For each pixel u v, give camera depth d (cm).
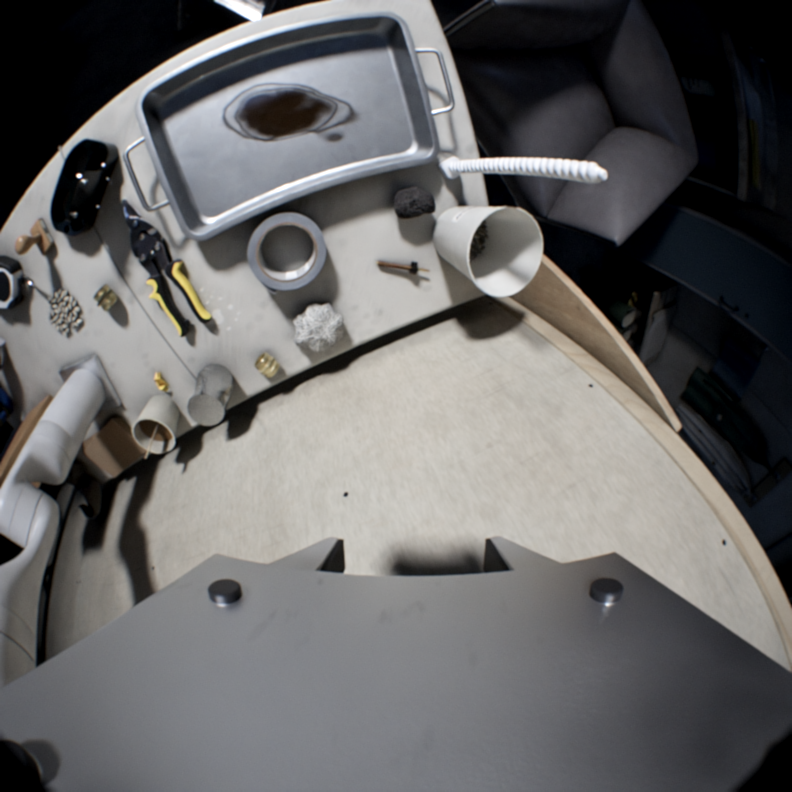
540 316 51.1
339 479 39.3
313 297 44.4
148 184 23.1
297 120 25.2
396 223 40.2
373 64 21.3
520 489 31.1
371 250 42.1
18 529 12.9
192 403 39.7
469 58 35.3
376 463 39.5
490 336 51.0
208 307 39.1
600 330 36.7
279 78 19.8
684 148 35.0
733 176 38.6
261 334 45.4
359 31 16.5
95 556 40.3
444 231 38.5
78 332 30.3
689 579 16.4
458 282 50.2
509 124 50.4
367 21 14.4
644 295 124.3
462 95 27.0
